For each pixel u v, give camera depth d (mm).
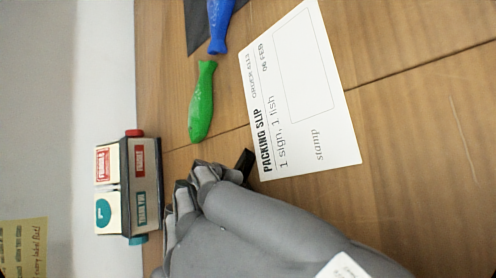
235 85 270
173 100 393
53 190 431
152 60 475
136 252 505
